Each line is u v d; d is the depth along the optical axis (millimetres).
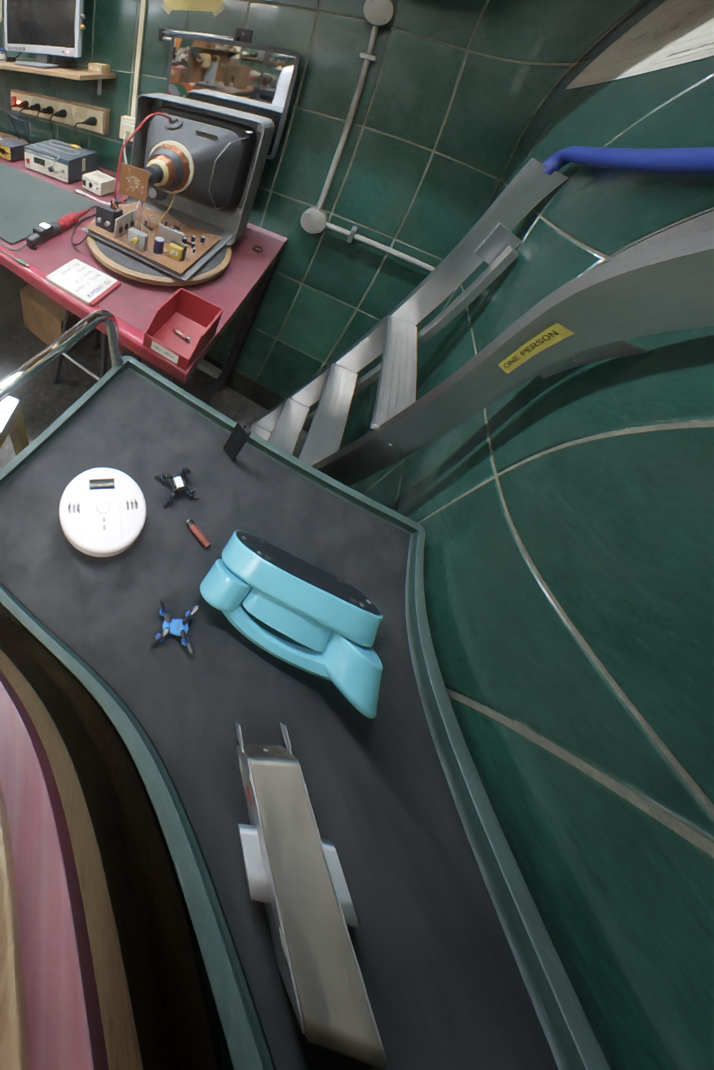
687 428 233
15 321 1726
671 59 383
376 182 885
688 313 234
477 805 242
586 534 246
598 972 225
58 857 186
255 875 210
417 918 223
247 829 217
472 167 704
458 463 420
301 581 298
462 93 653
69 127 1521
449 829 241
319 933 202
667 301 235
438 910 226
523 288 443
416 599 320
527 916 227
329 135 916
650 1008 215
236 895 213
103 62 1273
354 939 215
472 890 232
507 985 222
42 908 180
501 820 251
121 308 772
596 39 495
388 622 312
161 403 600
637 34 441
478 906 230
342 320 1106
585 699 230
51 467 488
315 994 195
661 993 213
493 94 606
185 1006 369
